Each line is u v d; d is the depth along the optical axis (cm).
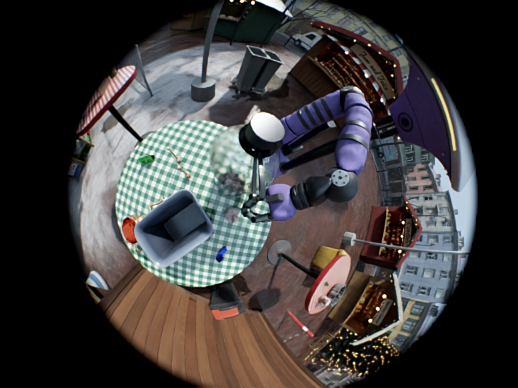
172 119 92.4
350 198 16.6
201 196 32.9
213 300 82.2
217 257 33.9
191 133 30.5
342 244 270.5
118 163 50.2
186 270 27.4
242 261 38.2
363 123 14.8
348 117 17.4
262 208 43.4
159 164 25.0
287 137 39.5
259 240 42.1
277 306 159.4
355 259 347.6
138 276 42.8
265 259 154.1
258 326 93.5
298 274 185.3
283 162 68.2
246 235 39.8
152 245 15.9
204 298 99.6
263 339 67.4
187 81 90.2
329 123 37.7
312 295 58.9
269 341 65.8
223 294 98.1
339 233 258.3
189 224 30.0
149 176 23.0
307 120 30.8
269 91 172.6
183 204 24.6
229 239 36.6
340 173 16.3
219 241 34.9
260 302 143.5
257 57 68.1
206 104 115.7
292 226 180.1
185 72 81.6
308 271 104.4
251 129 8.9
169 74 64.0
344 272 82.6
